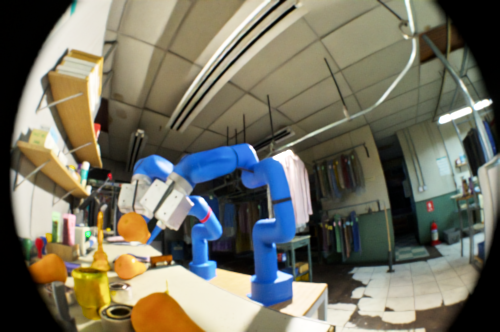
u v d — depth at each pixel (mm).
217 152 444
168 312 130
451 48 957
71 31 306
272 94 2328
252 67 1823
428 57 1317
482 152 733
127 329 119
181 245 4156
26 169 279
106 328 105
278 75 1984
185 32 1290
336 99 2414
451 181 2166
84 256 403
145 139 2628
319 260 3445
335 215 2989
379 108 2525
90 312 116
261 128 3168
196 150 3912
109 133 2632
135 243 951
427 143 2694
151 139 3128
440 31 843
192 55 1577
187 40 1382
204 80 1623
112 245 832
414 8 759
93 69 478
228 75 1626
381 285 1603
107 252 593
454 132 2134
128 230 281
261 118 2893
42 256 192
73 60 390
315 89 2233
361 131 3205
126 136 2862
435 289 908
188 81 1923
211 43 1461
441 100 1974
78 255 366
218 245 3470
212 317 207
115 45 1103
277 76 2001
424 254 1970
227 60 1463
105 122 2420
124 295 206
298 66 1830
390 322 846
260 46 1304
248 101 2440
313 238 5696
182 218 397
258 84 2146
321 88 2200
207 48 1515
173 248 3982
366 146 3092
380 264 2392
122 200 431
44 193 463
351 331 942
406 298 1070
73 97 467
